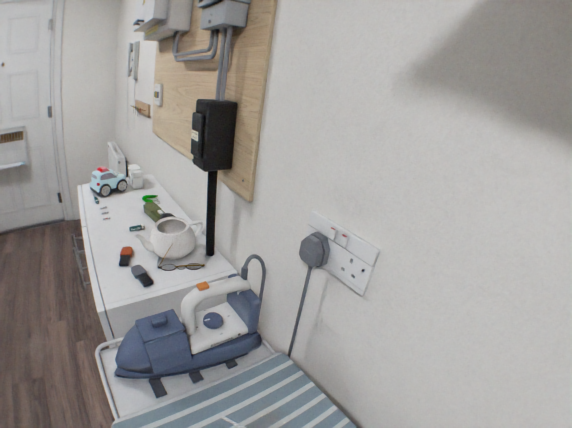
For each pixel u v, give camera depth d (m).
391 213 0.390
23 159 1.845
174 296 0.662
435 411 0.365
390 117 0.359
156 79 1.098
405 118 0.342
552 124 0.204
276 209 0.603
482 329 0.301
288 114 0.518
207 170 0.654
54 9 1.536
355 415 0.515
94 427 0.959
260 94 0.554
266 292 0.697
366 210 0.424
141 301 0.609
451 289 0.332
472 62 0.254
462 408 0.327
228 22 0.518
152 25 0.828
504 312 0.276
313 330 0.577
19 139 1.839
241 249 0.756
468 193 0.297
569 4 0.147
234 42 0.591
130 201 1.036
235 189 0.699
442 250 0.336
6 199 1.947
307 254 0.494
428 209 0.343
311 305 0.568
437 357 0.358
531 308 0.249
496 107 0.248
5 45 1.423
